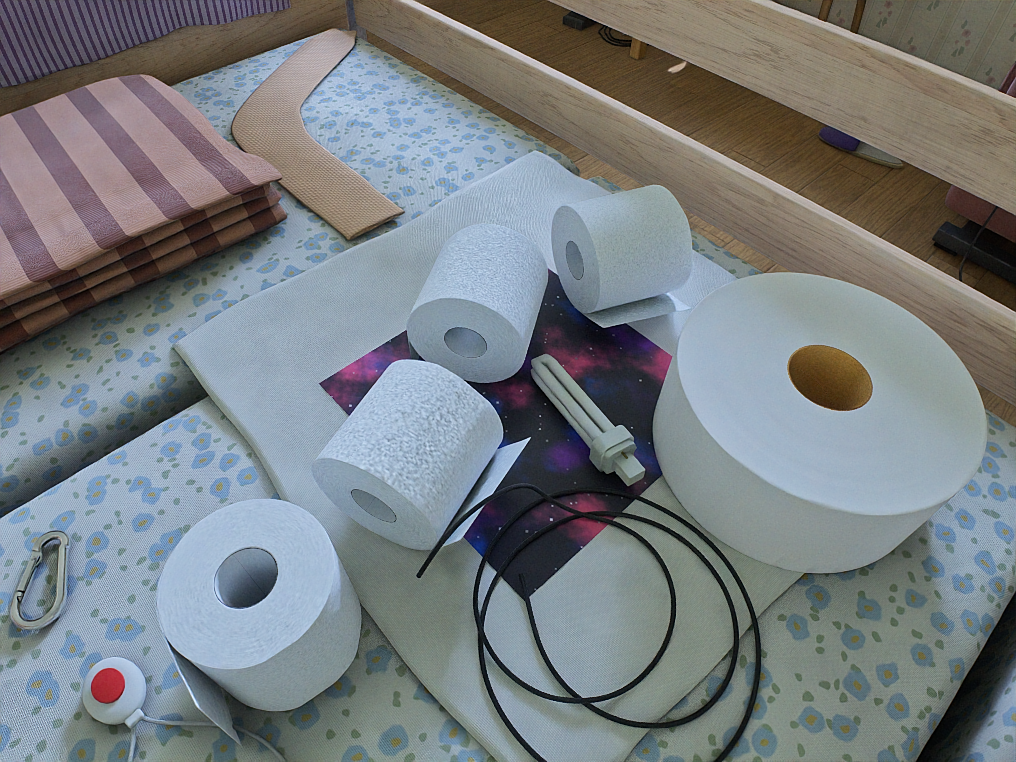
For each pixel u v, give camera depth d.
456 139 0.904
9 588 0.495
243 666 0.368
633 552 0.522
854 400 0.528
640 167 0.870
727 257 0.758
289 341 0.658
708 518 0.522
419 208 0.806
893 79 0.582
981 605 0.502
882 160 1.849
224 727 0.405
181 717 0.443
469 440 0.484
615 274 0.617
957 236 1.576
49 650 0.469
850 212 1.708
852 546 0.472
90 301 0.662
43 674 0.458
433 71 2.153
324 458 0.460
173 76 1.035
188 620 0.384
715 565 0.515
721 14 0.671
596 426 0.565
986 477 0.575
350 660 0.463
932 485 0.448
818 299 0.561
